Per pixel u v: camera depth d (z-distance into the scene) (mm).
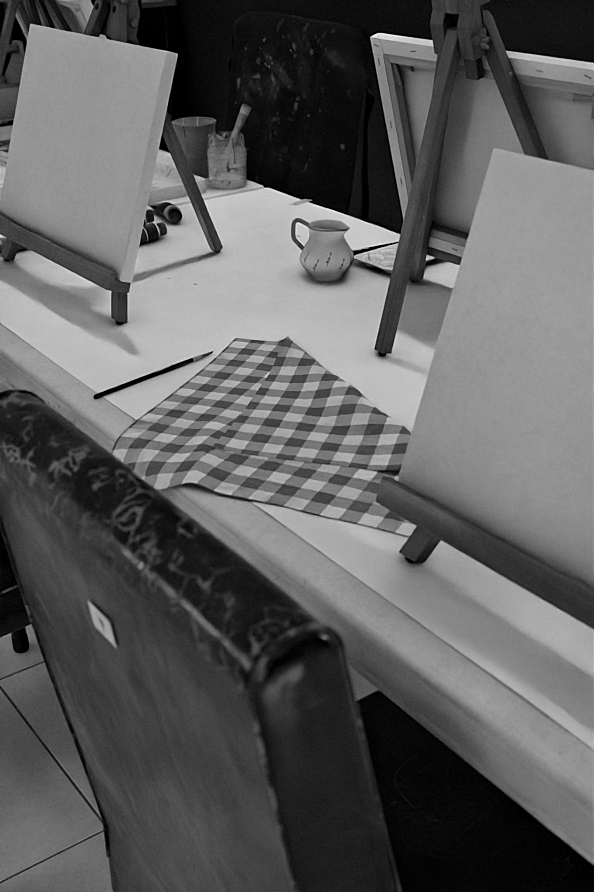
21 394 863
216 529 1143
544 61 1321
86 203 1622
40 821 1769
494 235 947
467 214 1597
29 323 1609
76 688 915
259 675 582
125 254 1542
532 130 1379
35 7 2467
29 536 836
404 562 1044
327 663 602
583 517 874
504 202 940
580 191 884
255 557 1090
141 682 735
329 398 1342
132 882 1094
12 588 1510
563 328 892
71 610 814
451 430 976
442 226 1649
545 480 901
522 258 924
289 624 594
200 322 1600
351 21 4199
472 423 959
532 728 842
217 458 1220
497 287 943
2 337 1566
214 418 1313
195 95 5238
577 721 846
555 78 1318
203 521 1163
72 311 1650
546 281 906
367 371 1436
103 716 868
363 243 1916
